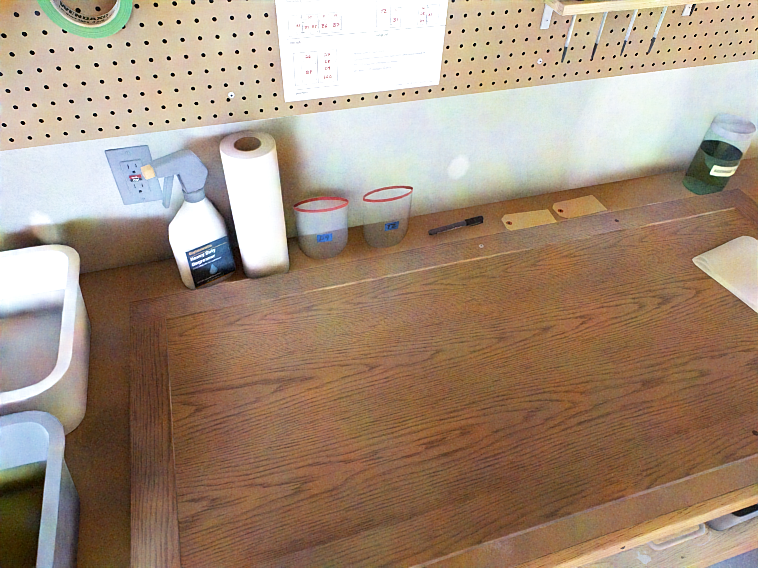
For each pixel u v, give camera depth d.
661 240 1.140
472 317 0.976
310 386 0.865
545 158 1.253
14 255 0.905
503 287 1.030
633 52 1.094
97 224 1.030
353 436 0.807
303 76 0.926
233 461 0.774
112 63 0.825
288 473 0.765
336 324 0.954
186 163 0.906
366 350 0.917
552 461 0.791
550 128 1.197
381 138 1.086
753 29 1.145
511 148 1.203
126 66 0.834
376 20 0.898
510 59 1.023
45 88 0.822
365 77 0.960
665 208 1.208
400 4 0.892
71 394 0.809
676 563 1.413
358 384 0.870
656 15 1.051
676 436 0.820
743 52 1.180
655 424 0.838
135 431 0.796
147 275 1.093
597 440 0.816
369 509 0.734
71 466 0.816
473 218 1.229
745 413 0.857
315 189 1.123
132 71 0.842
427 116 1.083
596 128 1.236
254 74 0.900
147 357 0.886
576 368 0.906
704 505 0.807
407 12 0.904
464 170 1.205
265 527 0.713
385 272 1.040
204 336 0.926
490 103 1.106
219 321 0.950
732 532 1.473
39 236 1.011
